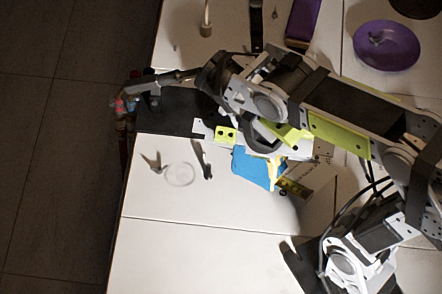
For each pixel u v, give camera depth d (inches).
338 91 41.24
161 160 57.83
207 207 56.00
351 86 41.28
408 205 39.50
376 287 49.50
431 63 62.93
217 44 63.32
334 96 41.06
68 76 100.12
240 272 53.59
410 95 61.37
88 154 94.45
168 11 64.93
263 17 64.85
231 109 45.05
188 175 57.26
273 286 53.13
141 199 56.19
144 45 102.86
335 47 63.47
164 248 54.34
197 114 59.53
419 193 38.35
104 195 91.75
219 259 54.03
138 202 56.07
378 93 40.59
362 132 39.13
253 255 54.24
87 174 93.08
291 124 42.40
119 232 54.86
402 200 40.41
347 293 49.74
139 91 57.85
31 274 86.57
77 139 95.46
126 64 101.26
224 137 48.84
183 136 58.73
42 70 100.51
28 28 103.92
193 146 58.49
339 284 49.72
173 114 59.48
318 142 50.42
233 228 55.28
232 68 45.62
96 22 104.64
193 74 55.98
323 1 65.90
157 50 62.88
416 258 54.37
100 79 99.99
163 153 58.13
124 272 53.38
